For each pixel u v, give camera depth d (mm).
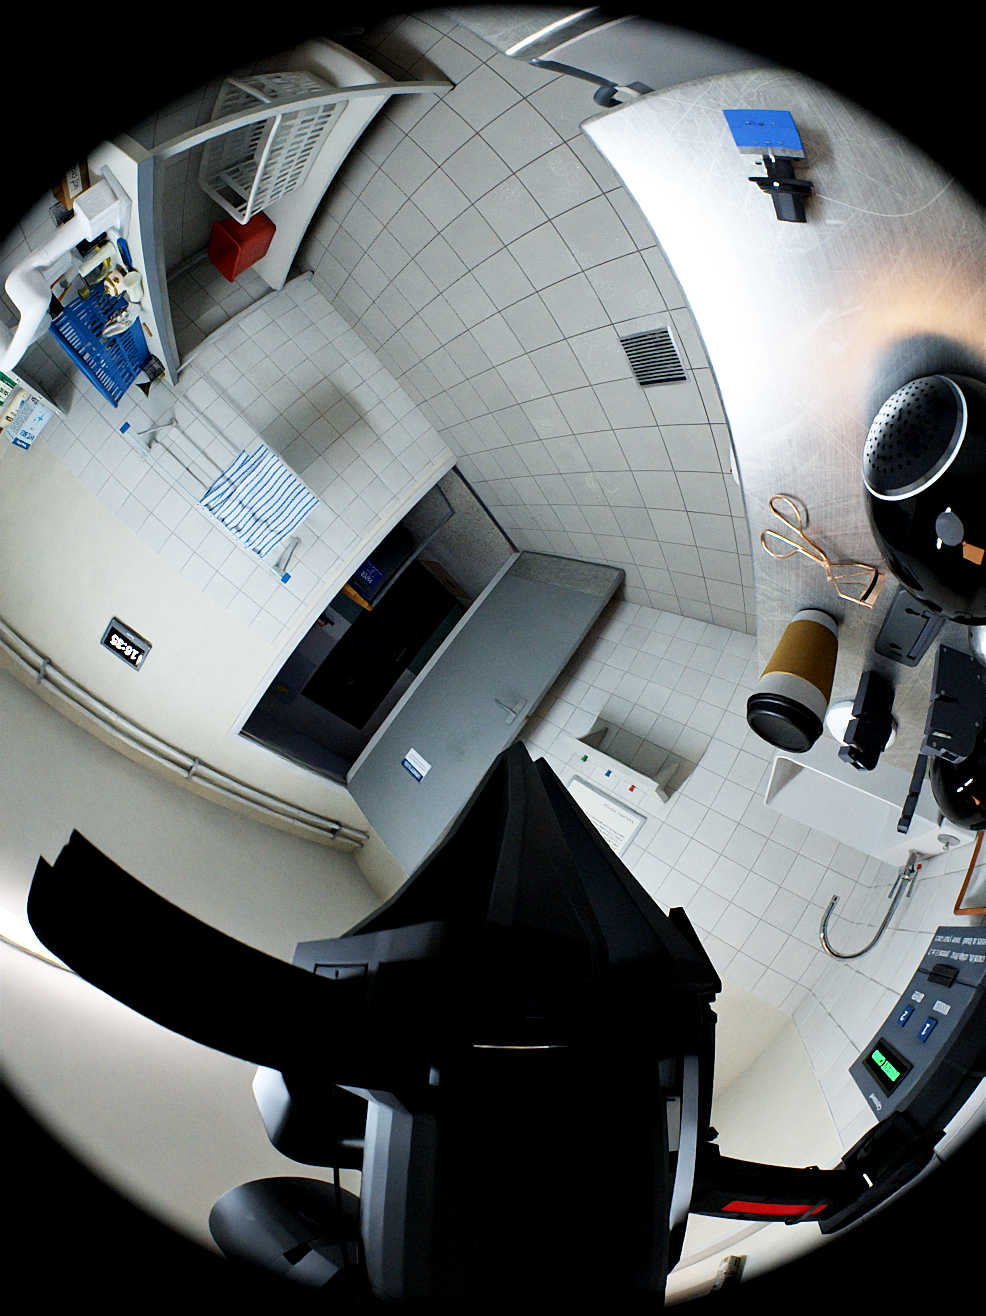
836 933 850
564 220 572
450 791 1852
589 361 1047
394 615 4529
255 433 1340
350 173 484
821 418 131
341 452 1654
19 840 398
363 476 1776
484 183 505
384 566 3739
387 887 2099
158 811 1222
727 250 84
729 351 136
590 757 1722
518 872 51
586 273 727
